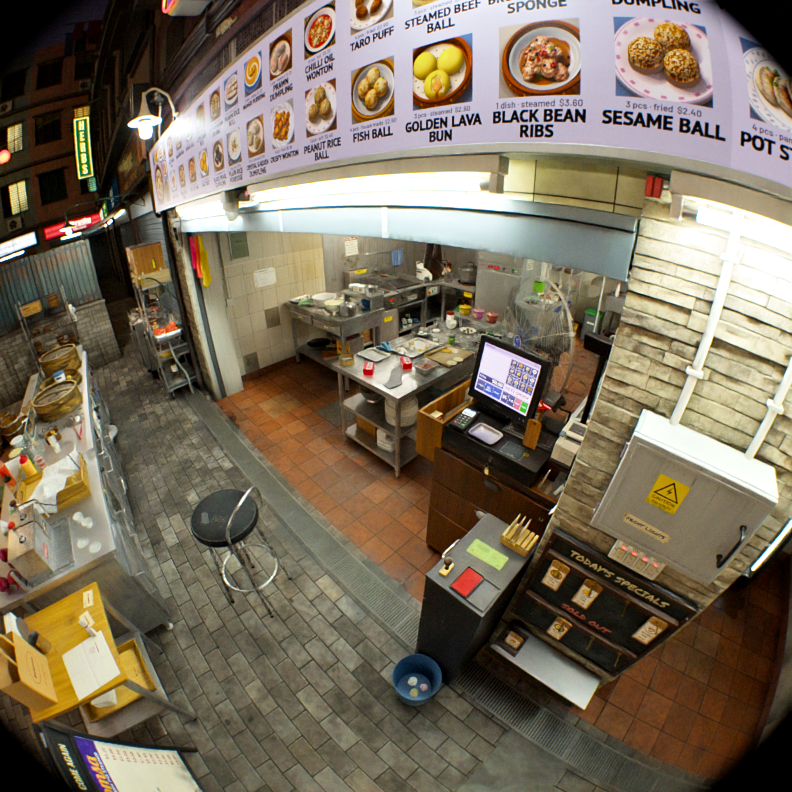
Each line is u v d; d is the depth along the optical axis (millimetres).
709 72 279
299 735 1272
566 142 528
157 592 1678
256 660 1611
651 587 811
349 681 1549
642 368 701
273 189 1313
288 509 2634
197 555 2199
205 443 3307
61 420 2152
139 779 634
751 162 310
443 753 1203
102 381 4504
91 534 1328
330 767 1140
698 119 343
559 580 1042
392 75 704
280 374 4562
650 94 378
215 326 3661
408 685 1527
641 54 346
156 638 1621
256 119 1178
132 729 1100
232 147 1396
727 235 462
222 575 1767
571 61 437
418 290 5097
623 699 1288
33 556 1012
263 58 995
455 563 1174
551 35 430
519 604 1300
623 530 729
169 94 2150
